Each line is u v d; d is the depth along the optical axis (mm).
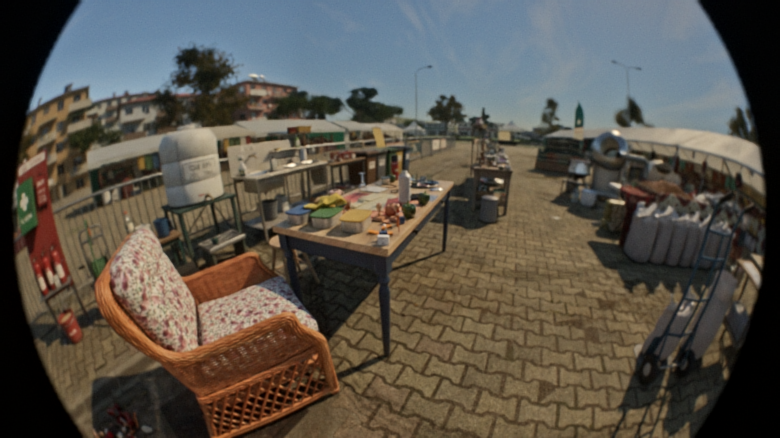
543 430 746
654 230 1762
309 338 872
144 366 926
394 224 1311
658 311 1203
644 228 1846
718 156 2221
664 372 684
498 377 1119
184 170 1900
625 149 3613
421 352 1361
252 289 1143
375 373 1219
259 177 2633
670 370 660
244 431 736
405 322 1623
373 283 2097
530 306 1663
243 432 732
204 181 2093
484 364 1223
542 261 2291
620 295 1552
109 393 553
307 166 3375
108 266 454
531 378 1066
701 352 504
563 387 949
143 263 568
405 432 869
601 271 1957
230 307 984
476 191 3887
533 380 1050
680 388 473
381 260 1091
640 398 640
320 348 928
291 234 1274
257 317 939
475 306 1741
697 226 1396
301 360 889
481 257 2467
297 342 871
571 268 2096
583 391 876
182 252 1837
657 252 1799
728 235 391
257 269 1257
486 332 1471
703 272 1337
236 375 716
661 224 1744
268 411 923
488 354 1292
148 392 759
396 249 1239
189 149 1887
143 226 1555
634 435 449
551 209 3974
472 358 1278
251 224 2996
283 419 895
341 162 4117
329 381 1007
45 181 532
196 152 1955
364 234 1190
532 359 1193
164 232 1681
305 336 858
